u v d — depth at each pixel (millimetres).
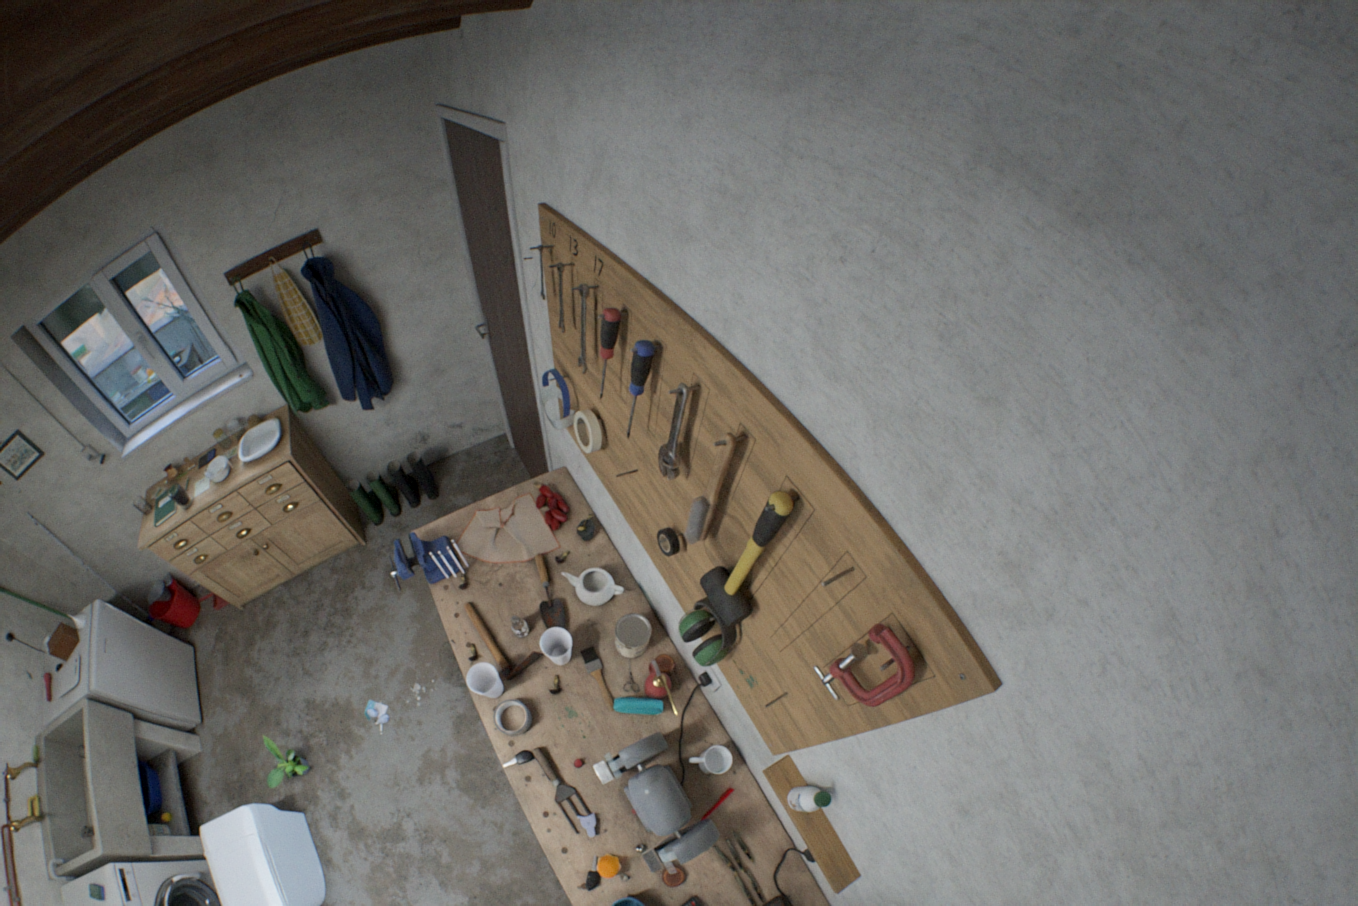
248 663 2204
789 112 268
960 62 131
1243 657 146
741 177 367
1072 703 306
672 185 459
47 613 1359
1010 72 112
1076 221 149
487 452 2892
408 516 2661
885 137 221
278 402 1853
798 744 875
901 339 330
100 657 1352
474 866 1893
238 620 2307
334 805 1943
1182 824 202
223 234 1048
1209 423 134
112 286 884
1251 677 141
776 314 448
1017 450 281
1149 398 167
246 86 448
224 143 754
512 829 1981
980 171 182
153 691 1675
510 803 2031
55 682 1219
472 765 2093
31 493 1099
